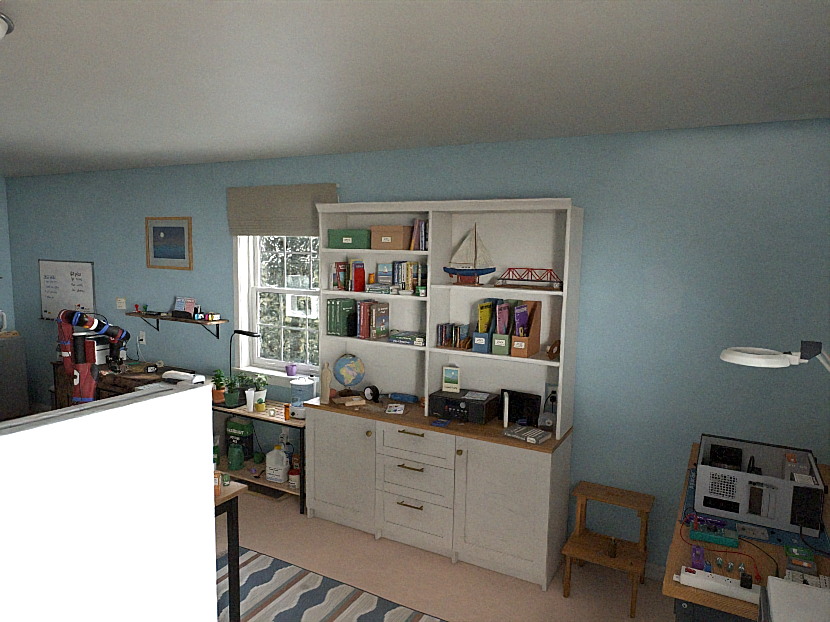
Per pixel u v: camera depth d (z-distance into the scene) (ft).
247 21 5.312
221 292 15.140
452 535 10.761
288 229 13.706
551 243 10.736
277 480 13.245
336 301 12.282
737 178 9.273
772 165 9.029
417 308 12.247
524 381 11.251
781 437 9.325
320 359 12.479
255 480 13.366
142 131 10.789
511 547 10.230
